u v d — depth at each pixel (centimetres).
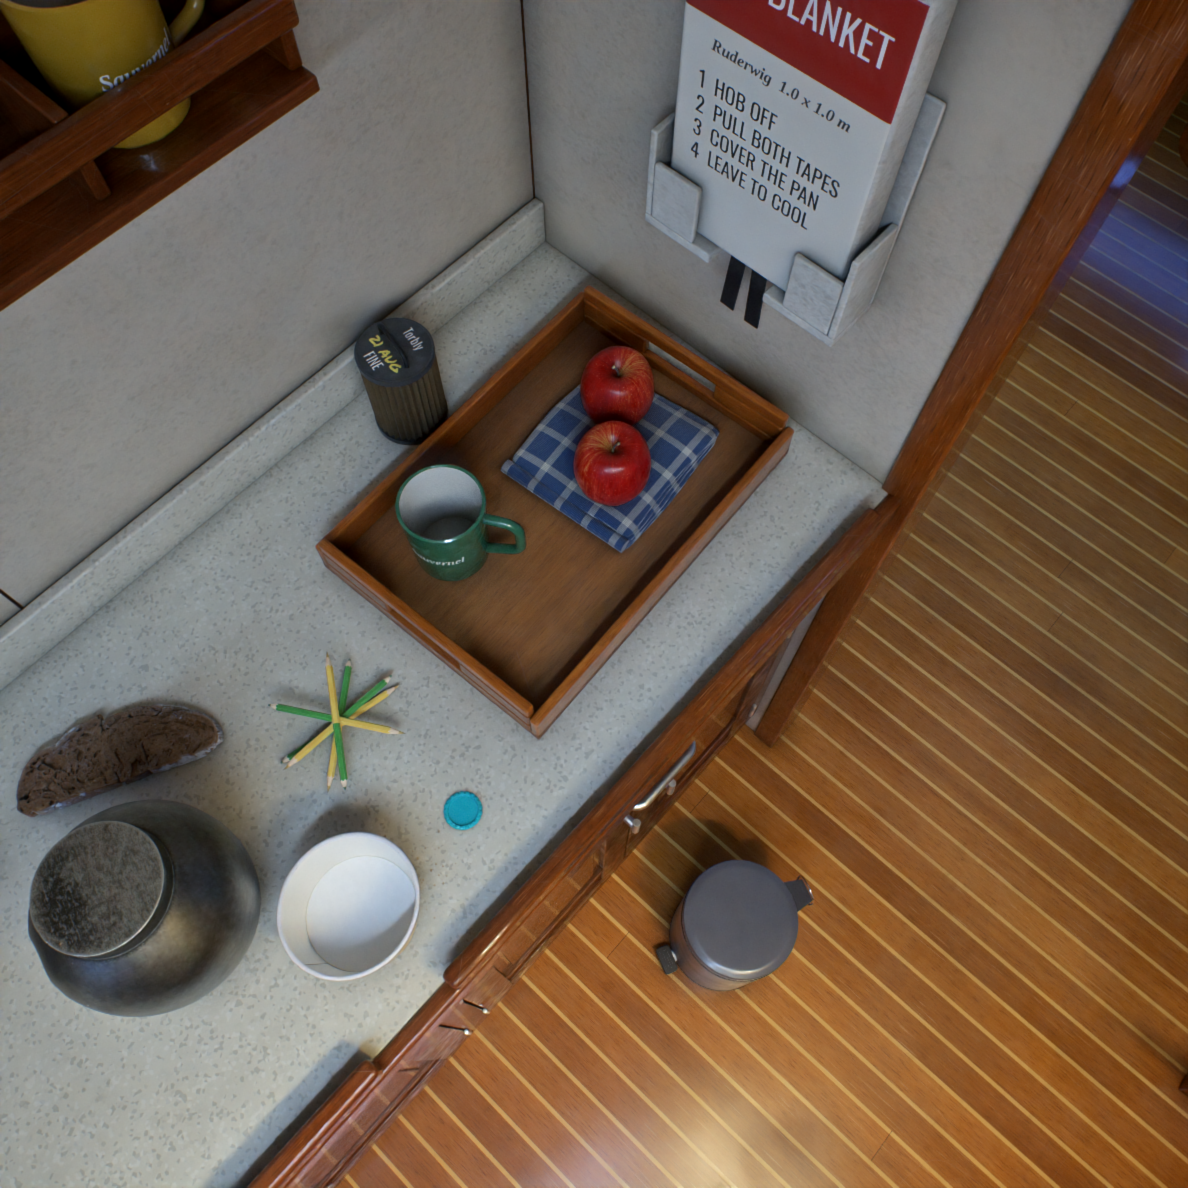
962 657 193.9
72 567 94.9
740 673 93.8
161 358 86.9
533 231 115.2
